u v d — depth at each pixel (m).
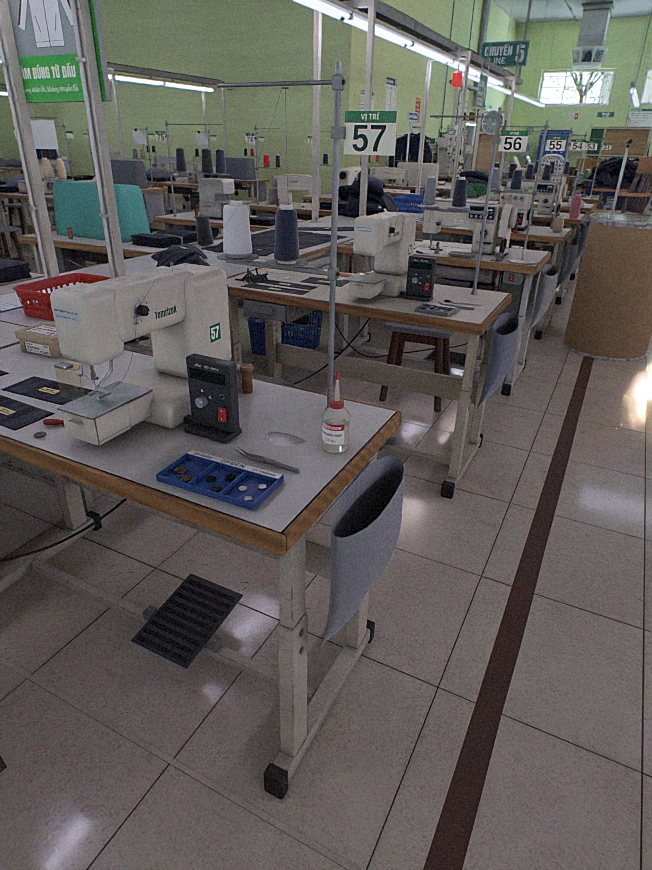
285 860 1.151
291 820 1.219
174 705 1.462
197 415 1.209
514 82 7.486
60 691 1.493
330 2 3.409
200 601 1.671
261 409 1.323
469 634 1.694
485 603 1.810
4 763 1.302
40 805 1.236
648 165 5.271
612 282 3.695
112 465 1.085
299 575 1.071
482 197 6.757
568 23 17.221
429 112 12.673
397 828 1.209
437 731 1.412
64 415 1.118
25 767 1.310
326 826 1.210
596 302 3.804
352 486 1.140
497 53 7.492
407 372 2.676
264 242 3.427
